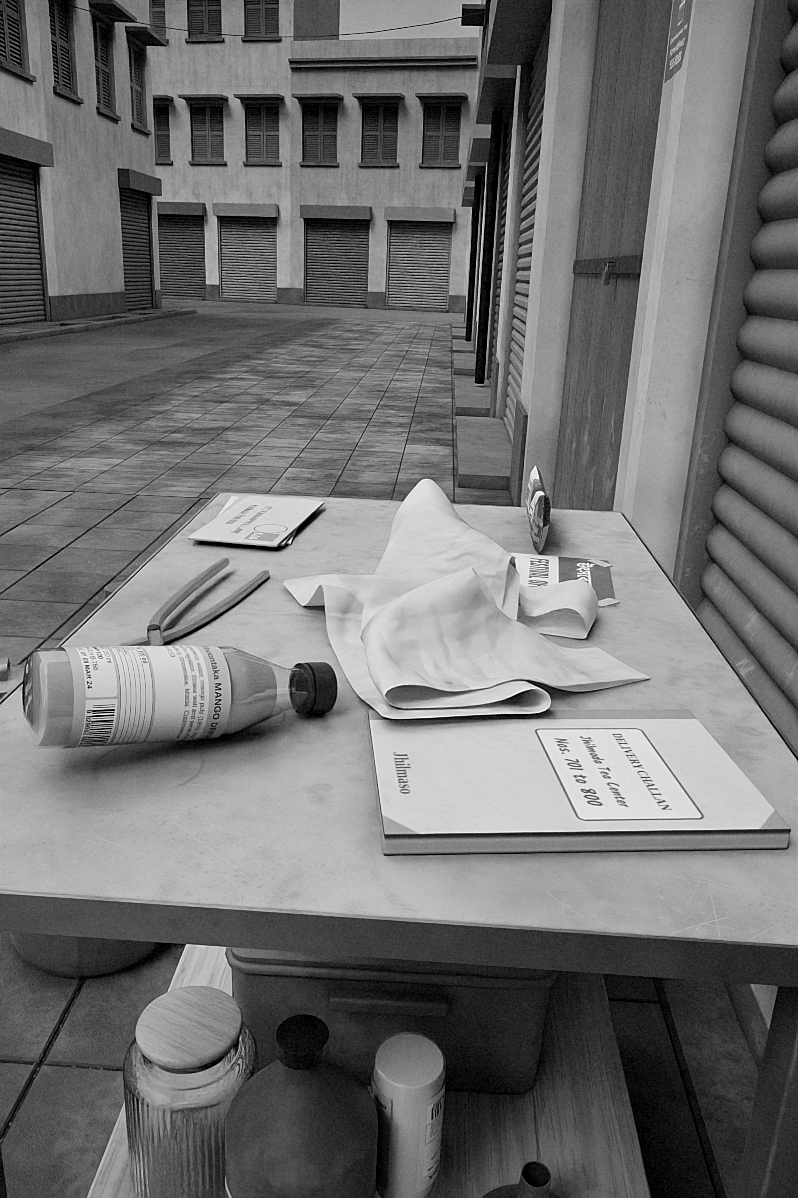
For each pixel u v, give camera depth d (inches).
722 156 64.81
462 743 22.12
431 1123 28.12
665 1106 49.74
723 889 18.02
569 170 149.56
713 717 25.13
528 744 22.20
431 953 17.02
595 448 123.52
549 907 17.31
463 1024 34.91
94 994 55.92
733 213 63.97
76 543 143.87
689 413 70.52
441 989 34.38
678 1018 55.69
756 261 64.05
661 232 68.31
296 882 17.73
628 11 116.57
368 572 36.02
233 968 34.47
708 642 30.35
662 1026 55.07
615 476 108.49
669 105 67.95
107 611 30.99
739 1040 54.25
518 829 18.78
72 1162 45.40
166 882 17.59
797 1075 18.21
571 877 18.20
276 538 38.73
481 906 17.26
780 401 57.26
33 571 130.69
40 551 139.16
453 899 17.43
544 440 163.57
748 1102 50.16
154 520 158.43
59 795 20.29
